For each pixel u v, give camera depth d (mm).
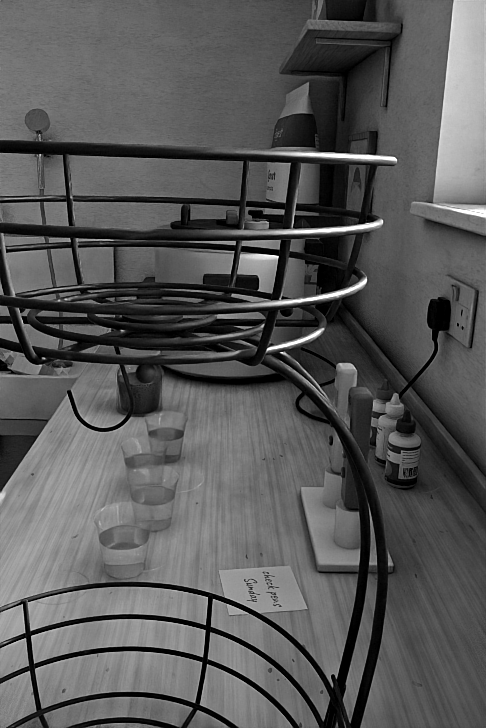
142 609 667
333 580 724
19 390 1902
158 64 2278
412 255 1370
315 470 982
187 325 326
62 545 772
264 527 824
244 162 421
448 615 673
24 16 2228
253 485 930
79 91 2294
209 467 980
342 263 371
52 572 721
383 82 1602
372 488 365
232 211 1395
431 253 1246
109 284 421
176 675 583
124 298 2486
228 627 645
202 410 1202
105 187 2379
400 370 1441
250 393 1299
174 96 2306
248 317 1295
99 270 2422
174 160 2362
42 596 528
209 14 2242
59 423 1122
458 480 965
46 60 2265
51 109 2306
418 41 1362
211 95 2309
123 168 2364
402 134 1469
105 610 663
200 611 667
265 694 511
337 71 2134
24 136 2327
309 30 1493
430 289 1247
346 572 738
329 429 1135
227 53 2275
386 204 1599
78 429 1100
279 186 2024
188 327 326
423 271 1293
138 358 267
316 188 1989
